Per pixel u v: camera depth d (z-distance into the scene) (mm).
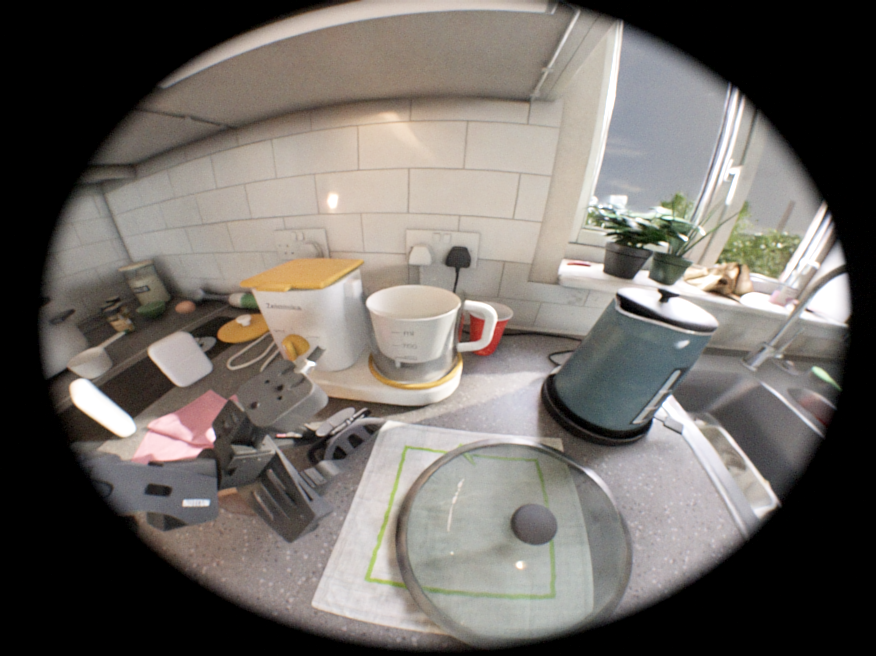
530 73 201
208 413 260
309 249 457
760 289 547
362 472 225
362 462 237
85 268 441
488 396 347
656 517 164
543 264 460
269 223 465
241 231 484
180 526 71
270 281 232
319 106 303
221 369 353
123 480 56
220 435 123
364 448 255
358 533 163
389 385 299
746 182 386
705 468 204
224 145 354
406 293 341
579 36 119
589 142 308
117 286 560
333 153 364
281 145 356
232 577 103
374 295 303
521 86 237
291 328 266
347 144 352
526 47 151
